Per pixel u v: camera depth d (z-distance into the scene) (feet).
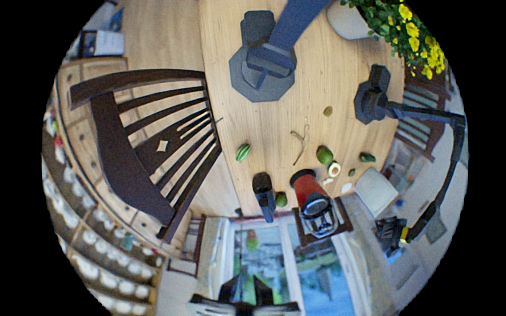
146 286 1.673
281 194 1.927
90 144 1.236
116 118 0.411
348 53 0.874
